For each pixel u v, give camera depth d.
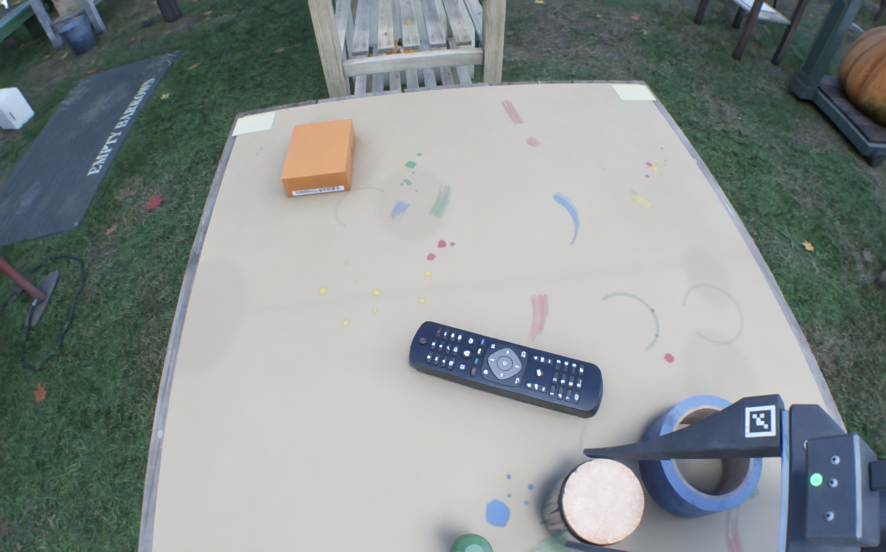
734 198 1.577
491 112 0.662
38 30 3.317
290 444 0.387
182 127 1.928
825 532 0.119
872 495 0.124
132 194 1.683
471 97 0.688
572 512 0.276
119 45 2.754
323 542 0.337
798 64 2.329
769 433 0.206
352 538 0.340
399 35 1.816
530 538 0.337
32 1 2.533
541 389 0.391
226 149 0.641
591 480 0.288
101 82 2.390
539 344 0.440
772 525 0.322
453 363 0.406
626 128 0.640
